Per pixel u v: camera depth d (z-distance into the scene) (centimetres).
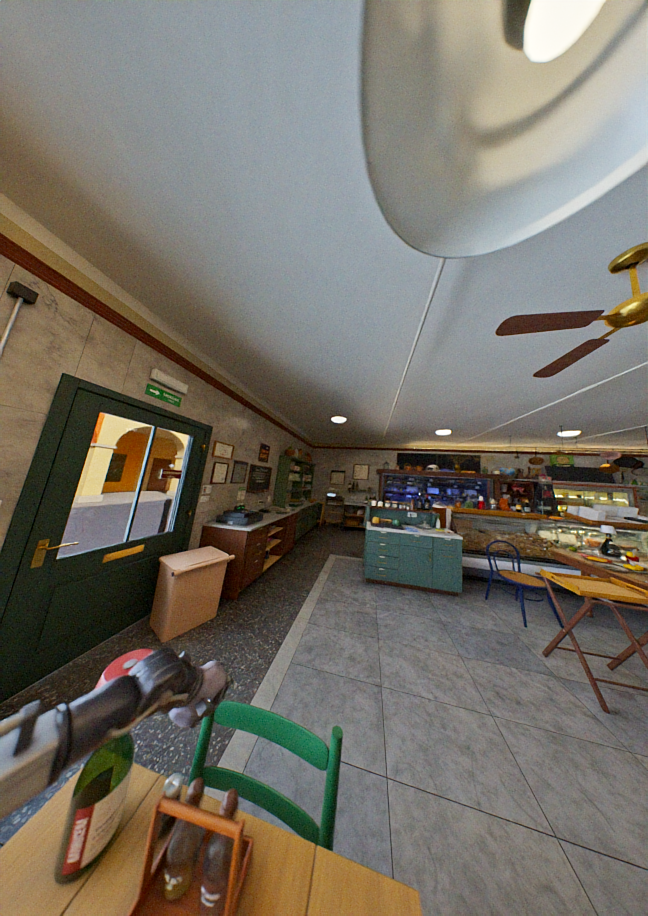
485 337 164.8
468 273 116.6
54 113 71.8
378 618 188.6
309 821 44.7
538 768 92.5
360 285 127.7
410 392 270.3
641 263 103.3
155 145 77.5
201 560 171.0
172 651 36.7
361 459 591.8
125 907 31.4
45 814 39.2
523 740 102.6
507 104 24.1
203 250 113.1
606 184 24.5
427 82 22.0
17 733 22.7
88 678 119.7
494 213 29.8
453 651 155.8
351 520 551.7
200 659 136.2
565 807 81.5
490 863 68.2
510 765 93.0
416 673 135.6
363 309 145.2
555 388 237.4
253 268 121.2
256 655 141.9
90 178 87.5
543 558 262.1
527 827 76.1
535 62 22.0
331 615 188.8
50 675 120.0
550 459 496.2
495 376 220.1
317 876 34.8
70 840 33.5
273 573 264.1
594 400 261.1
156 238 108.6
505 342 168.9
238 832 30.6
